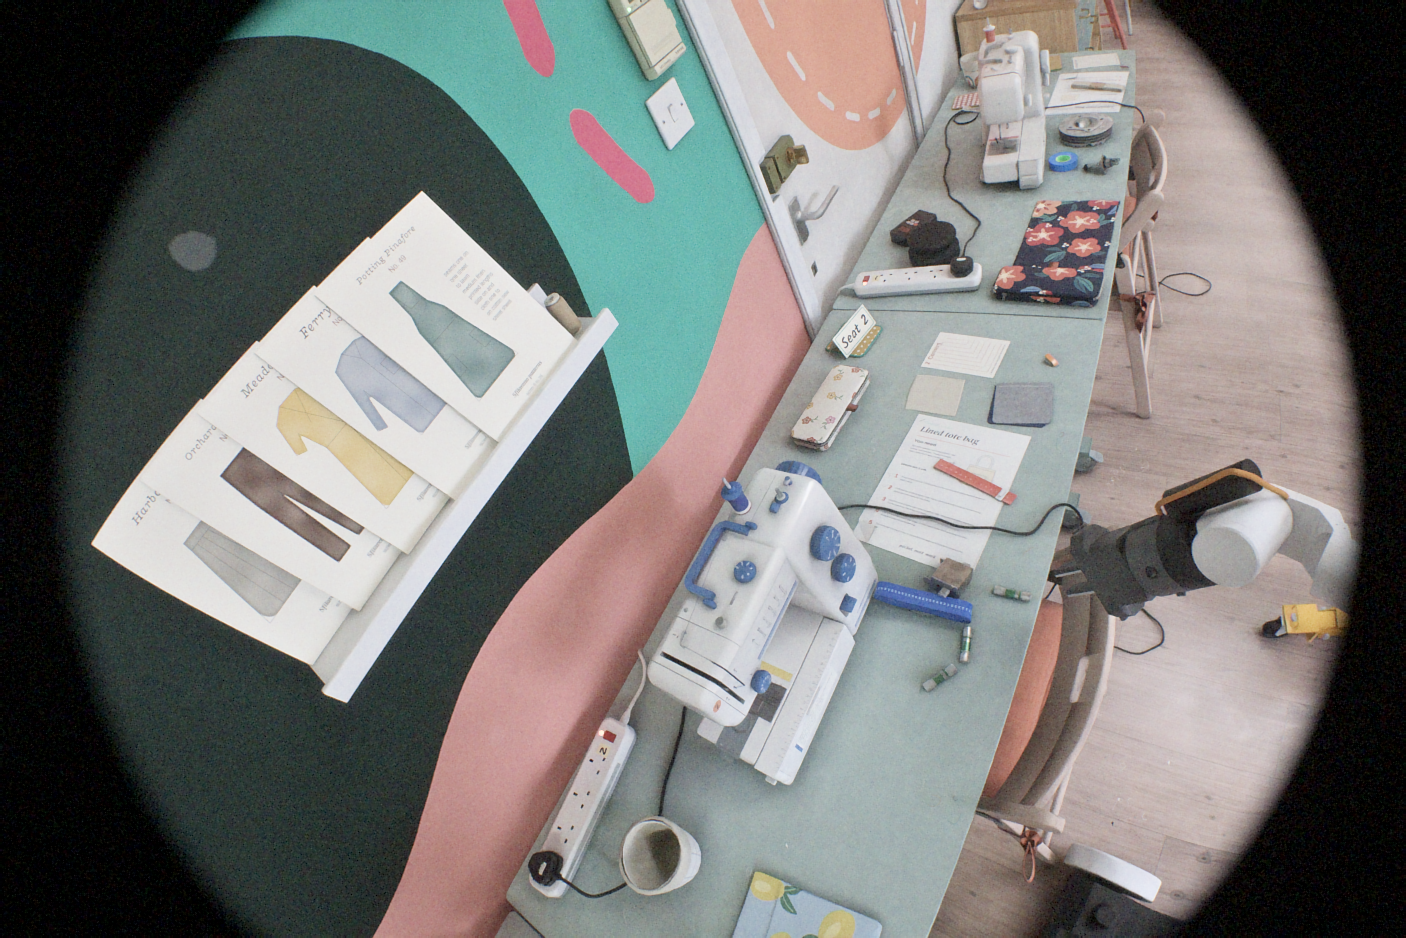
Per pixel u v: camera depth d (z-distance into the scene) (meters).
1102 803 1.170
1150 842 1.080
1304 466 1.348
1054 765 0.701
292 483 0.553
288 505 0.552
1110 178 1.265
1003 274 1.182
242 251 0.498
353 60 0.532
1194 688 1.212
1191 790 1.098
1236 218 1.906
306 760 0.631
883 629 0.891
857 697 0.847
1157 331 1.798
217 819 0.547
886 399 1.158
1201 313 1.759
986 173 1.367
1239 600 1.266
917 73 1.687
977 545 0.904
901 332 1.251
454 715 0.796
